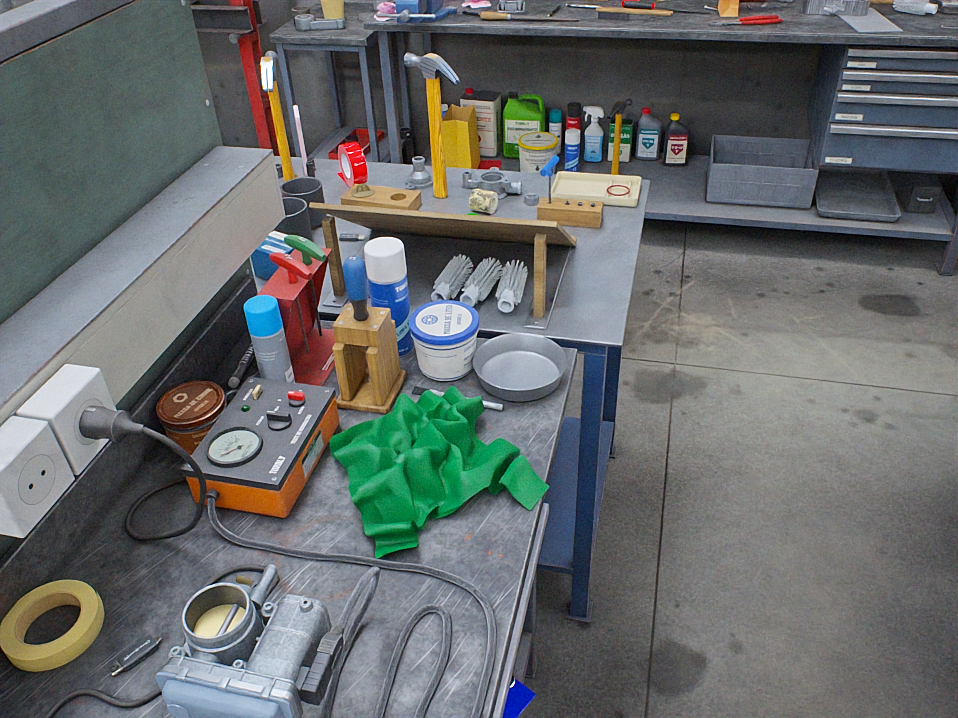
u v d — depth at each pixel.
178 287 1.093
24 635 0.974
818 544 2.147
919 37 2.639
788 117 3.565
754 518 2.227
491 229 1.552
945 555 2.101
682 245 3.414
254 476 1.069
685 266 3.281
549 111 3.812
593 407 1.591
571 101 3.758
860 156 2.964
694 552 2.144
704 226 3.536
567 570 1.904
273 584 0.972
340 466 1.179
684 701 1.818
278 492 1.066
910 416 2.523
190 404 1.194
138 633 0.970
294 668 0.770
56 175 0.991
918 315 2.944
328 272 1.692
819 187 3.398
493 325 1.514
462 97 3.683
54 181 0.989
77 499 1.070
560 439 2.248
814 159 3.244
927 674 1.843
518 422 1.238
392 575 1.021
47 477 0.828
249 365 1.382
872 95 2.813
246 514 1.113
